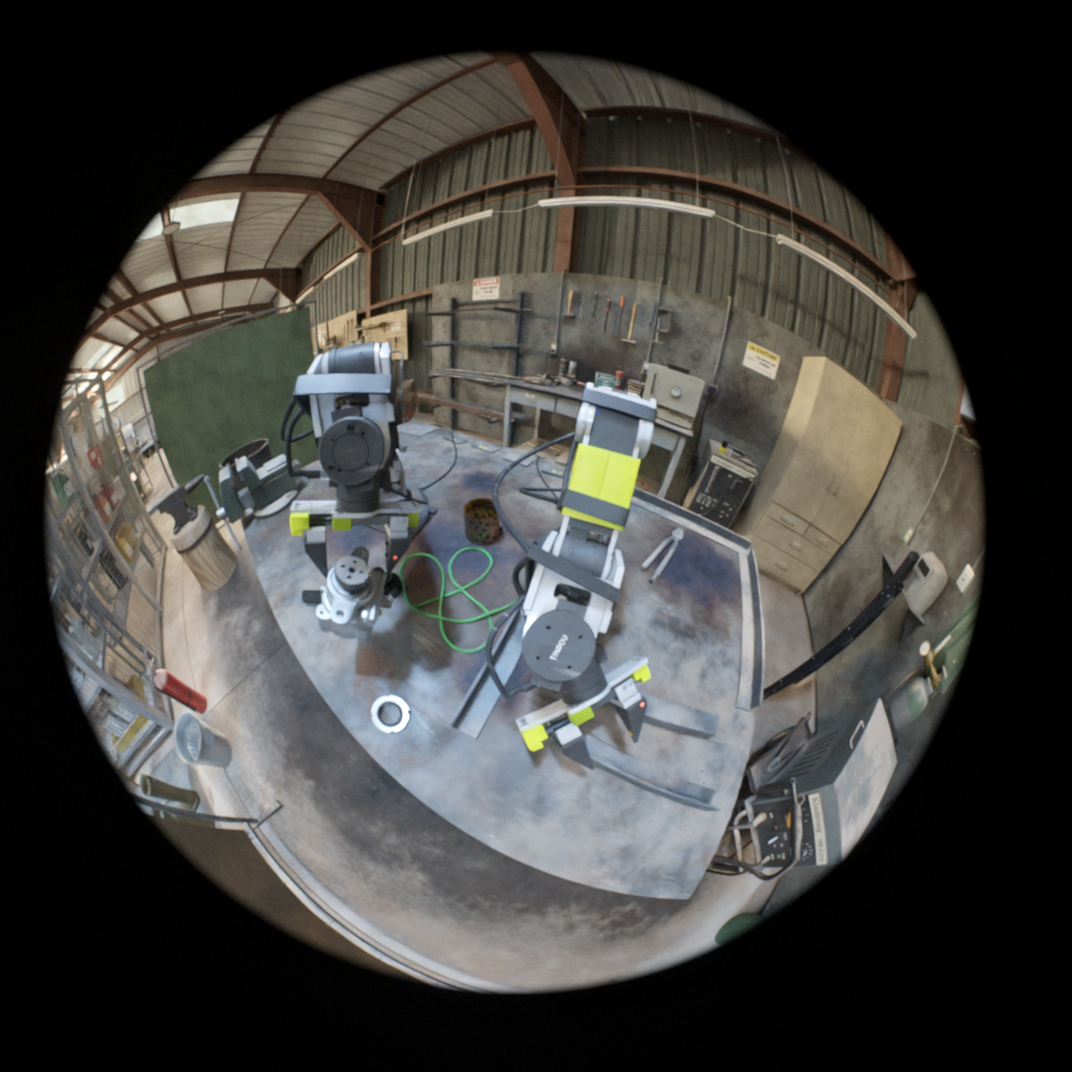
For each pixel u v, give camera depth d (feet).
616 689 0.792
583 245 5.237
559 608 0.656
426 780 0.759
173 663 1.910
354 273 10.091
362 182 4.388
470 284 7.249
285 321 4.312
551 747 0.934
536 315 6.926
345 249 9.187
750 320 3.681
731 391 5.056
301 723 2.500
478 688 1.129
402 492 1.953
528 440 9.722
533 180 3.944
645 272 4.936
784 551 4.793
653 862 0.383
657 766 0.807
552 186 4.065
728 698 1.025
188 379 2.555
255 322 3.547
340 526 0.850
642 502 2.516
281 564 1.560
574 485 0.888
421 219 6.533
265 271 9.411
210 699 1.963
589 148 2.321
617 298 5.415
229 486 1.495
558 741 0.720
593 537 1.527
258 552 1.602
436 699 1.081
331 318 13.444
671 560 1.923
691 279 4.324
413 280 8.852
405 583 1.608
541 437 9.349
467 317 8.133
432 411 12.725
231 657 2.815
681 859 0.348
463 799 0.712
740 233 2.445
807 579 4.470
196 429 3.369
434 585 1.622
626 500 0.848
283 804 1.300
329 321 12.621
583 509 0.873
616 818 0.625
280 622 1.211
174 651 2.116
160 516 5.087
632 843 0.500
